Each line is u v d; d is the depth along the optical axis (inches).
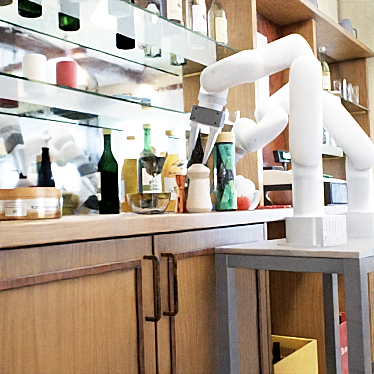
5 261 37.00
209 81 56.90
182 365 53.49
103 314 44.64
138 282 48.16
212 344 58.23
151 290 50.02
